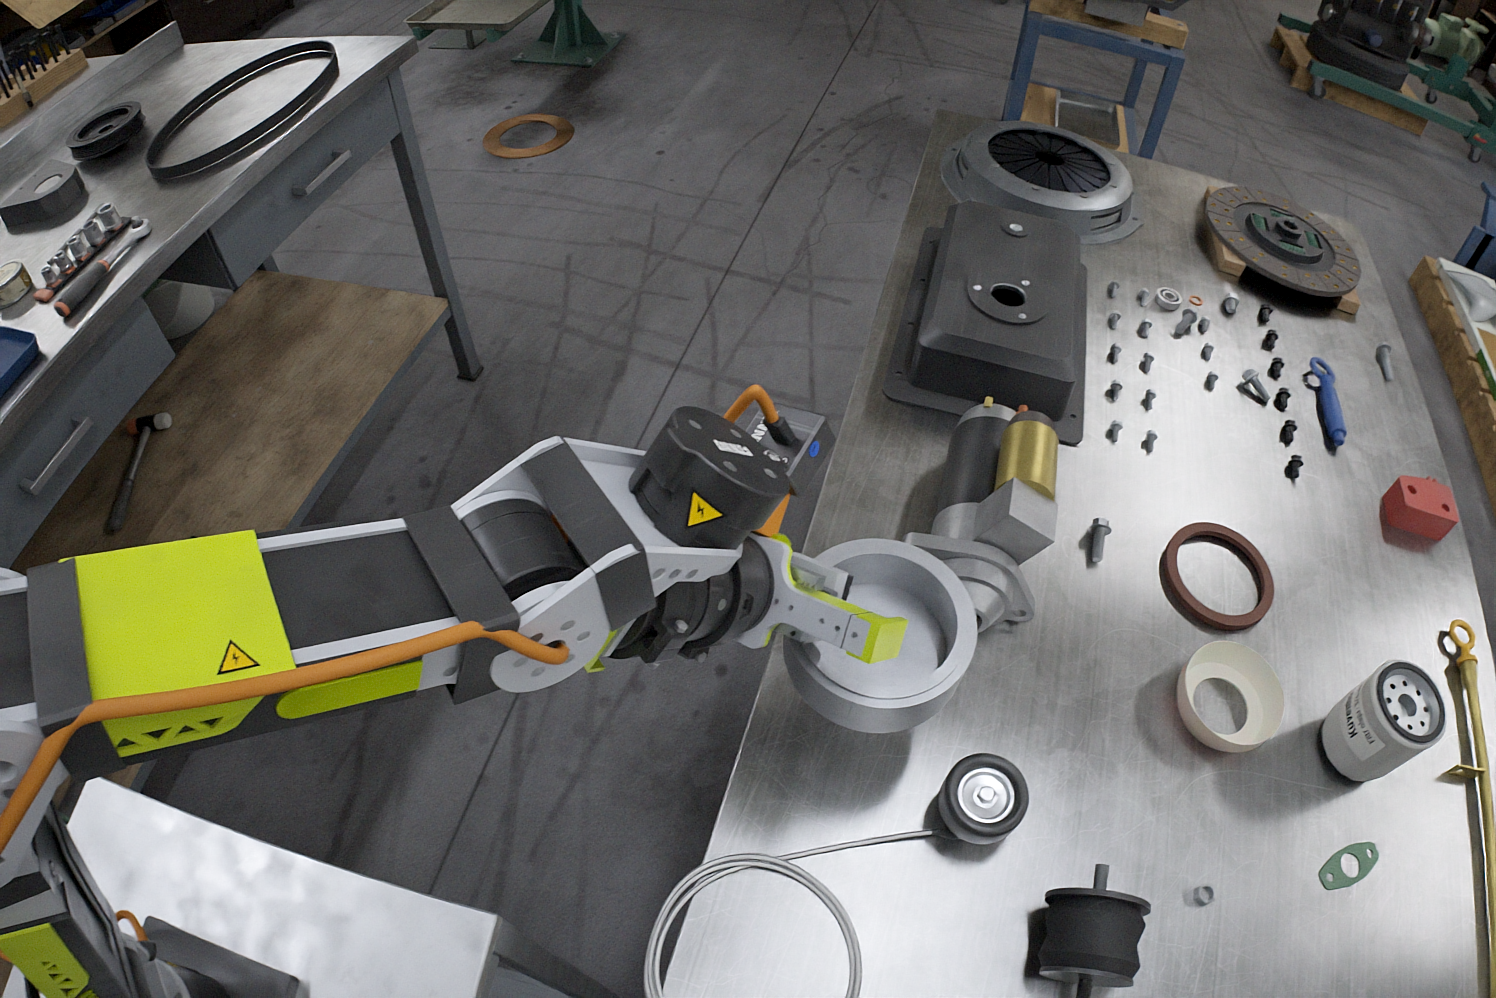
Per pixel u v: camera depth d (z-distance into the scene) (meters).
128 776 1.125
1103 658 0.648
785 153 2.661
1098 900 0.476
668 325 2.129
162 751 0.235
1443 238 2.716
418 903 0.553
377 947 0.531
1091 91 3.121
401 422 1.920
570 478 0.339
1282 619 0.671
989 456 0.672
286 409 1.591
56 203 1.024
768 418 0.436
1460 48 4.077
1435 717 0.522
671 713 1.518
